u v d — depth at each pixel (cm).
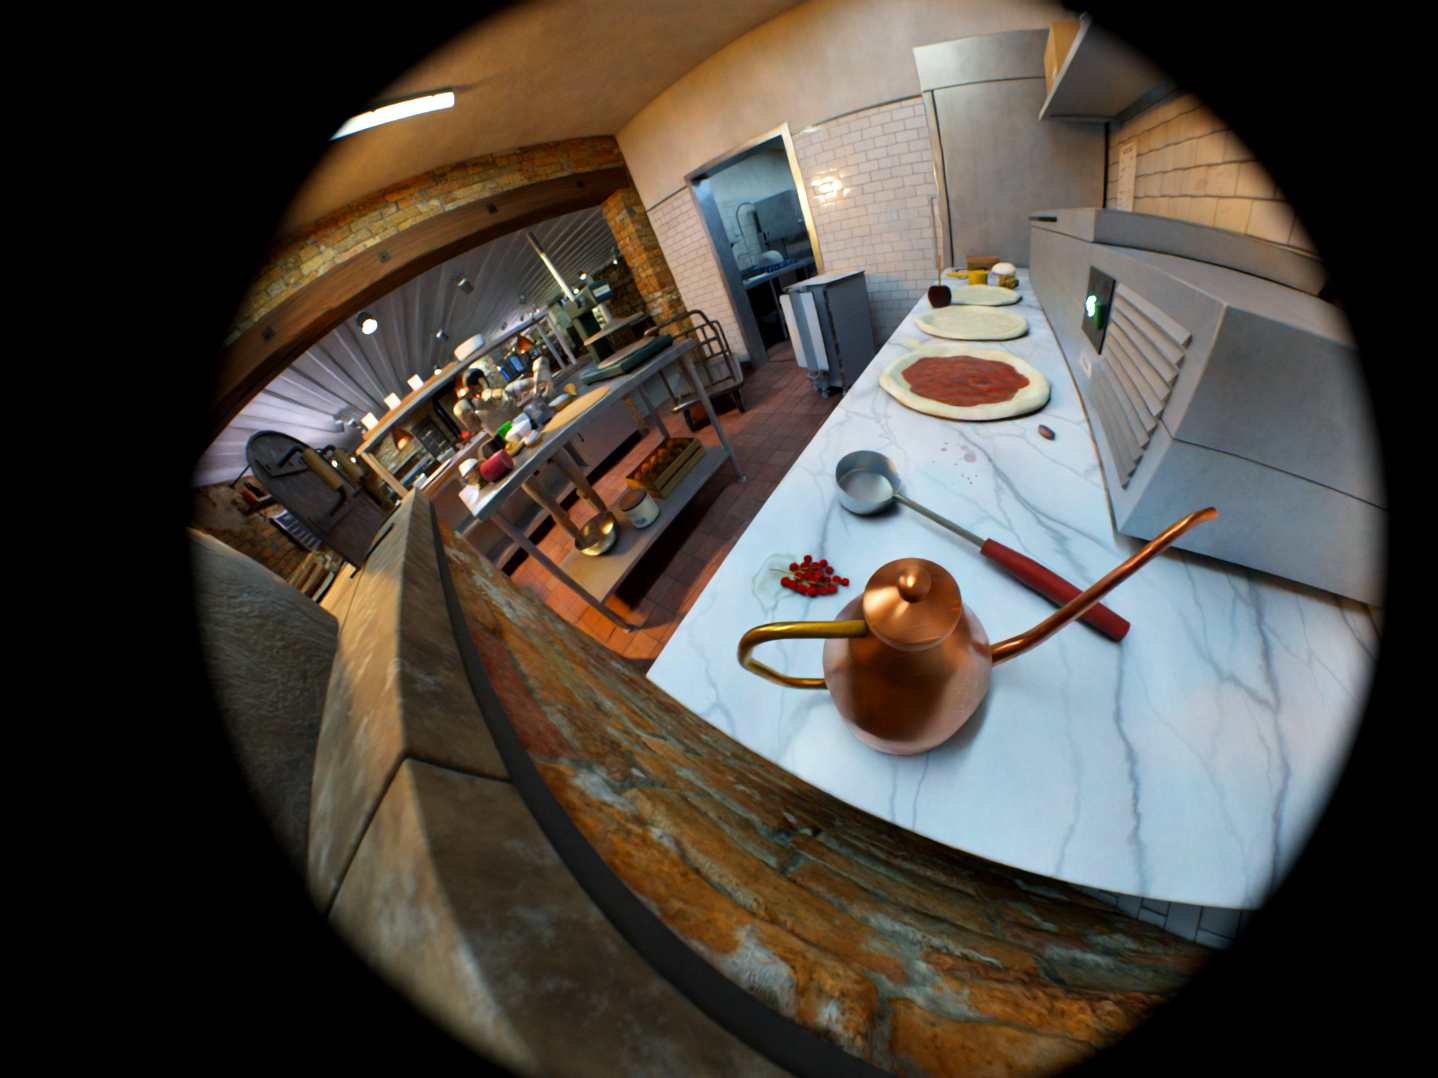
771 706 24.2
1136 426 19.2
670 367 476.3
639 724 41.8
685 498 163.0
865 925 14.8
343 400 232.5
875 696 14.2
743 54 97.7
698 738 62.1
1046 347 51.0
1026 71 43.7
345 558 24.9
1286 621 11.2
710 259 254.0
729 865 16.4
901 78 90.9
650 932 6.7
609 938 5.4
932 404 42.5
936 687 13.0
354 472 38.1
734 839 21.2
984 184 92.6
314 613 15.1
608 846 11.7
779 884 16.8
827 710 22.9
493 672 22.0
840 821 49.7
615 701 45.4
